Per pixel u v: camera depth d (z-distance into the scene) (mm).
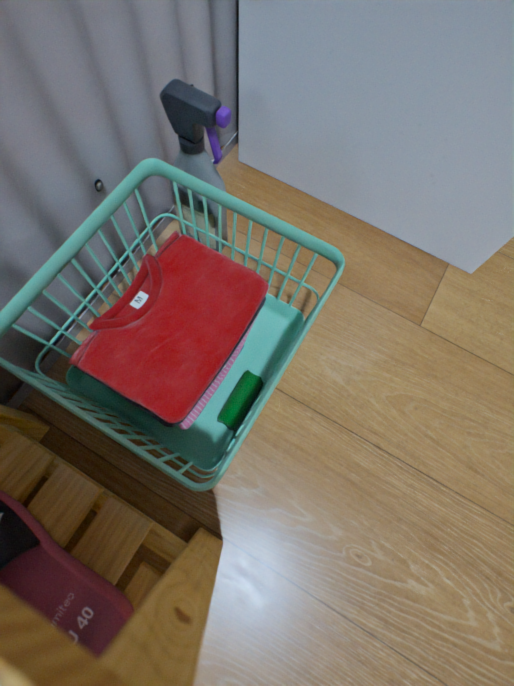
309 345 603
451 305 637
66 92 384
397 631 473
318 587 487
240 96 603
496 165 486
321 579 490
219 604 477
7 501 364
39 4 317
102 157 465
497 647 472
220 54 579
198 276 496
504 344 616
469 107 448
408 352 605
